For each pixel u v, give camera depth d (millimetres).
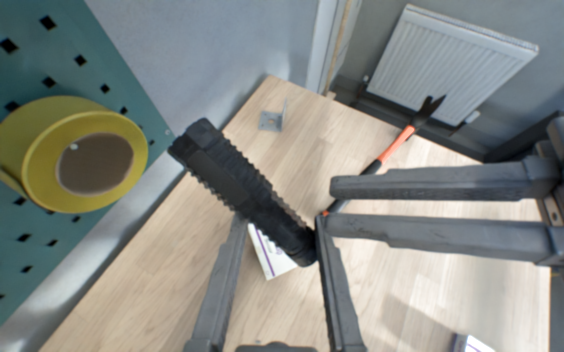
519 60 1135
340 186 146
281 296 420
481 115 1531
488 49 1163
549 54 1136
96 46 246
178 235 459
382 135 588
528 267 460
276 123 588
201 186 507
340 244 465
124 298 408
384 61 1460
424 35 1244
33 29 199
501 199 118
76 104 224
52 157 206
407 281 439
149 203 481
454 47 1222
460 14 1178
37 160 197
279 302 415
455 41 1199
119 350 376
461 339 386
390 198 142
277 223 169
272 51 661
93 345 377
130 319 395
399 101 1633
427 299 427
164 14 323
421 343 397
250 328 396
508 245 97
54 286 366
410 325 408
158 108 389
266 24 568
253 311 408
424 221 116
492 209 511
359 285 433
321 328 401
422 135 1559
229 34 464
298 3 669
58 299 385
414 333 403
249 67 589
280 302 415
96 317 394
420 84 1469
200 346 106
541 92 1274
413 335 402
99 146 238
